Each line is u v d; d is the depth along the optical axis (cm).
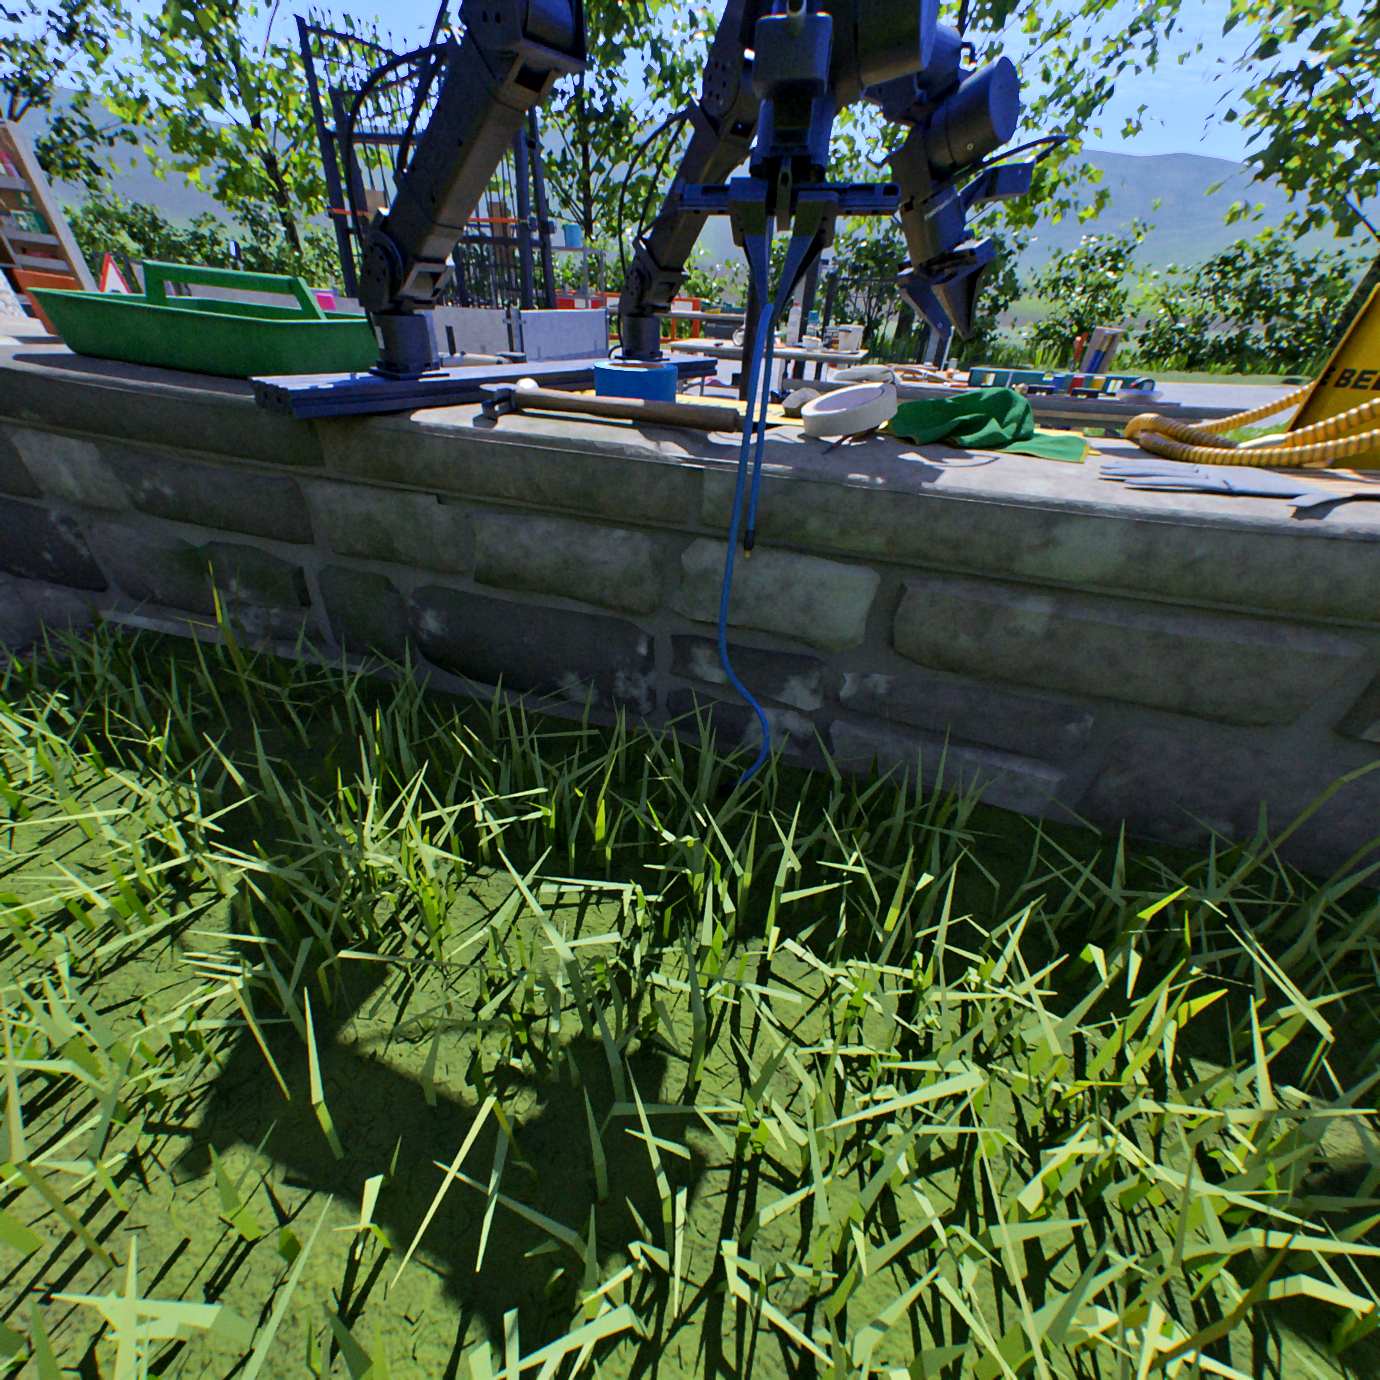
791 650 73.7
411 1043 49.5
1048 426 372.8
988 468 63.2
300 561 91.9
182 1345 36.3
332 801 72.7
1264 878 65.1
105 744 81.8
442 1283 38.0
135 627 109.4
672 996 53.1
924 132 64.1
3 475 100.7
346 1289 37.8
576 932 58.4
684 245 94.7
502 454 70.2
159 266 96.7
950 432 75.0
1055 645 62.4
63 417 89.1
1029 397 210.8
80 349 95.1
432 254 69.5
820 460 64.0
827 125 47.3
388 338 74.4
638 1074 47.8
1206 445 68.9
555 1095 46.5
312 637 97.7
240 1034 50.1
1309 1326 38.1
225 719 83.2
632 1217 40.5
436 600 85.6
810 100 44.5
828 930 59.0
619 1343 36.0
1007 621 62.5
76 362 90.8
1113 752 67.1
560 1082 47.3
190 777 76.0
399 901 61.1
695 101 81.5
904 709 71.2
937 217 68.5
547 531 74.2
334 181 493.9
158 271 96.9
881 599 67.1
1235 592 54.8
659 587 74.2
